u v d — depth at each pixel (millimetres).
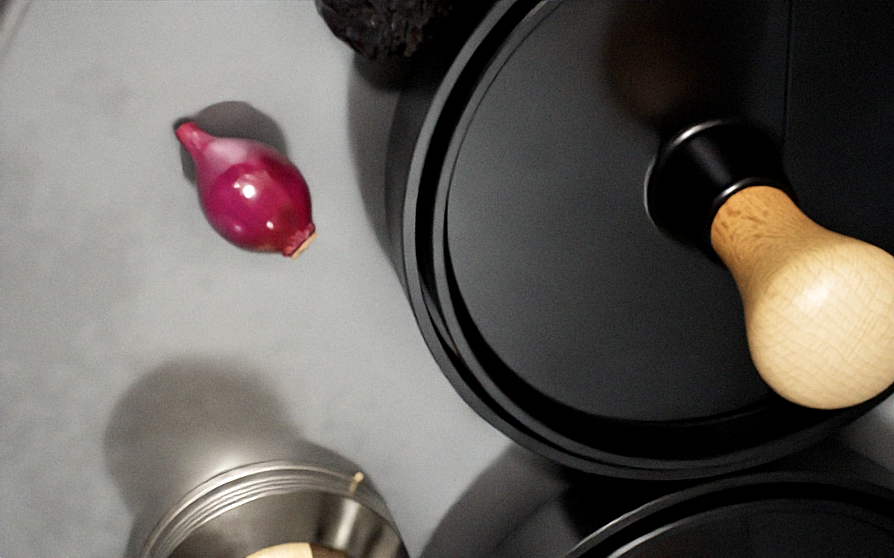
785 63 509
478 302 515
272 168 496
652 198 515
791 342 458
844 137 521
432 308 516
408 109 497
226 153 498
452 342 508
